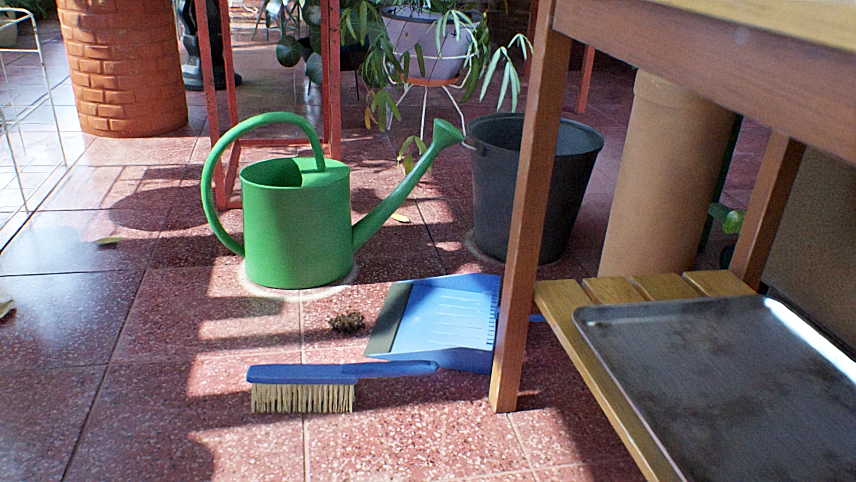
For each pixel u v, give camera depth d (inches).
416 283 49.28
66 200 59.96
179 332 42.49
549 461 34.05
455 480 32.58
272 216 45.25
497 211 51.28
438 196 65.66
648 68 19.77
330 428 35.35
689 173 40.35
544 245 52.19
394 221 59.73
